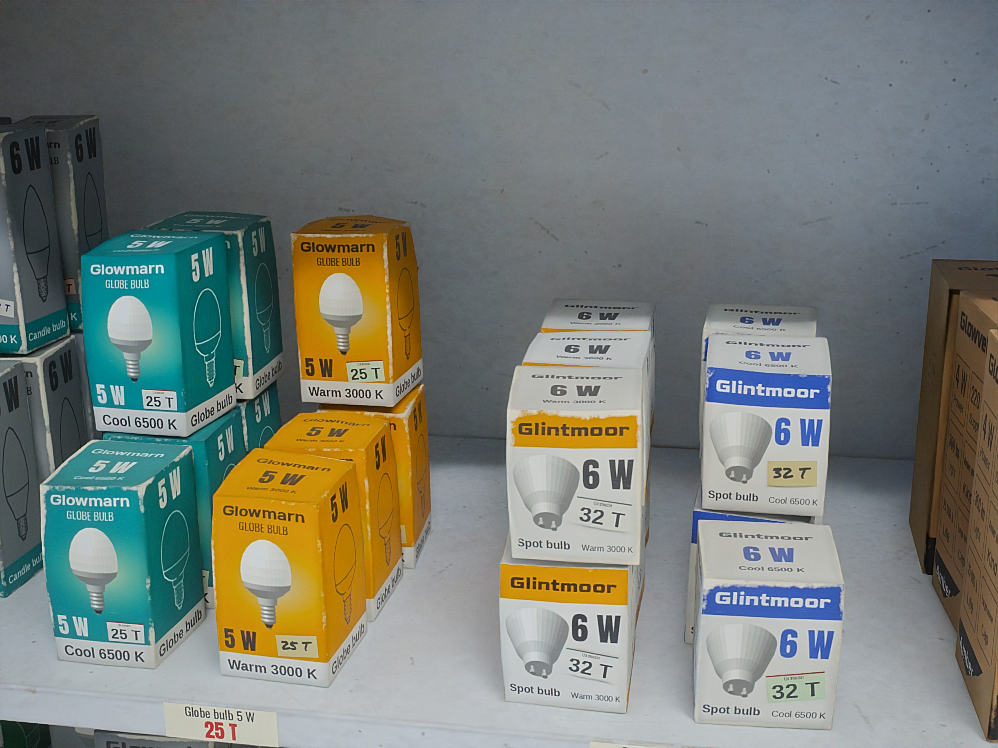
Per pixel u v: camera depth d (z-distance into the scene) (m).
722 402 0.521
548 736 0.489
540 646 0.500
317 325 0.604
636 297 0.781
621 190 0.764
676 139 0.749
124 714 0.522
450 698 0.515
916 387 0.766
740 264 0.764
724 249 0.763
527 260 0.787
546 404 0.478
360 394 0.610
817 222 0.748
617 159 0.759
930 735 0.485
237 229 0.603
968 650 0.516
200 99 0.796
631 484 0.474
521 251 0.786
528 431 0.475
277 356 0.658
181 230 0.603
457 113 0.769
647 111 0.748
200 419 0.579
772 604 0.477
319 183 0.797
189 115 0.800
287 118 0.789
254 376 0.624
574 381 0.501
